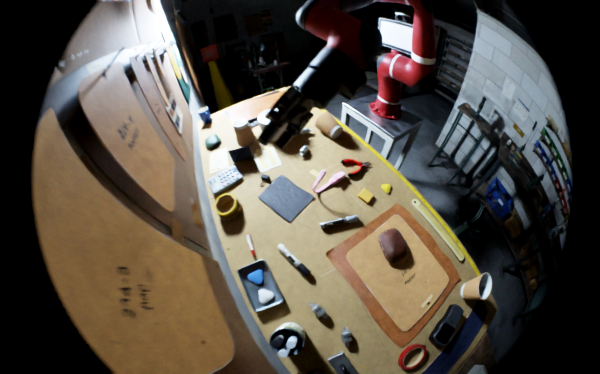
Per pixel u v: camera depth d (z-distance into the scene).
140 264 0.112
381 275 0.437
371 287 0.419
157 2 0.321
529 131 0.488
